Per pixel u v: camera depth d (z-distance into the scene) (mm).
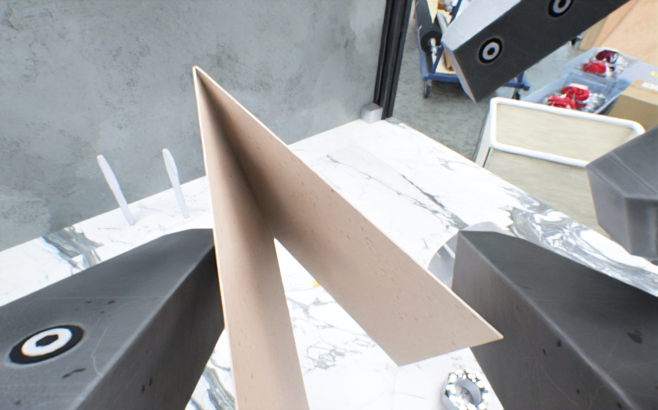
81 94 500
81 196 579
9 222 534
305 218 128
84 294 63
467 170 761
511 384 67
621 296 64
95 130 537
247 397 73
